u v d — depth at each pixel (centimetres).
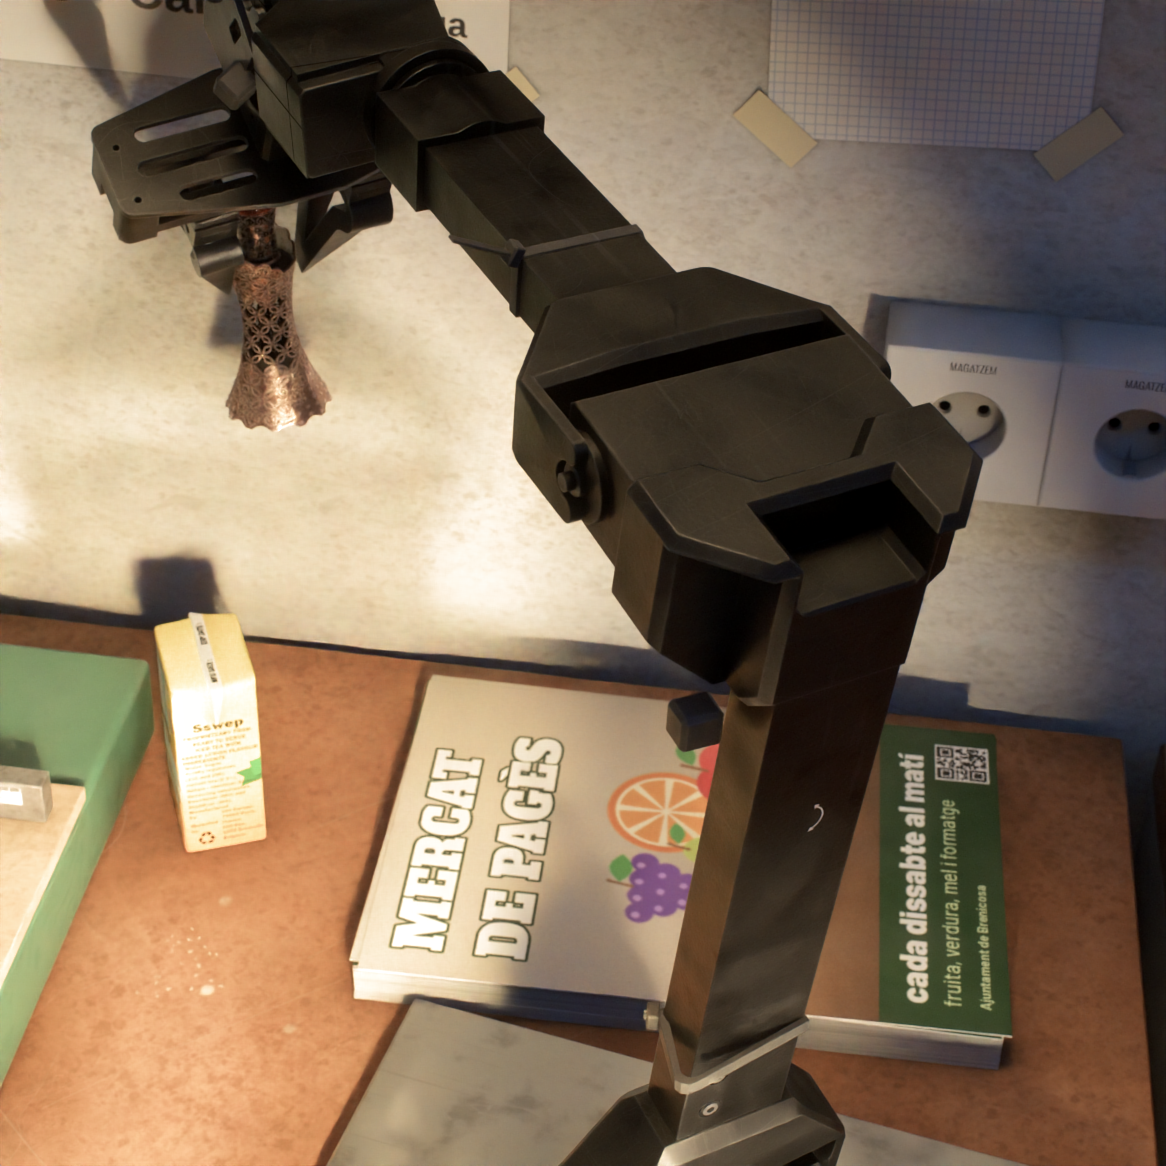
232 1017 107.6
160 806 119.0
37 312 121.6
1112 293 112.8
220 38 89.3
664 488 60.5
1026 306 113.8
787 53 107.9
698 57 108.7
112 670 119.0
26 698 116.9
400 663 129.0
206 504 127.3
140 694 118.7
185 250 118.3
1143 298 112.7
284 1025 107.3
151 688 126.6
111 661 119.5
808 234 113.2
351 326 119.6
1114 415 111.6
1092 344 111.9
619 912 110.7
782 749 64.1
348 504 126.0
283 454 124.7
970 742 121.6
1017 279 113.0
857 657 62.8
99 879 114.6
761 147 110.9
